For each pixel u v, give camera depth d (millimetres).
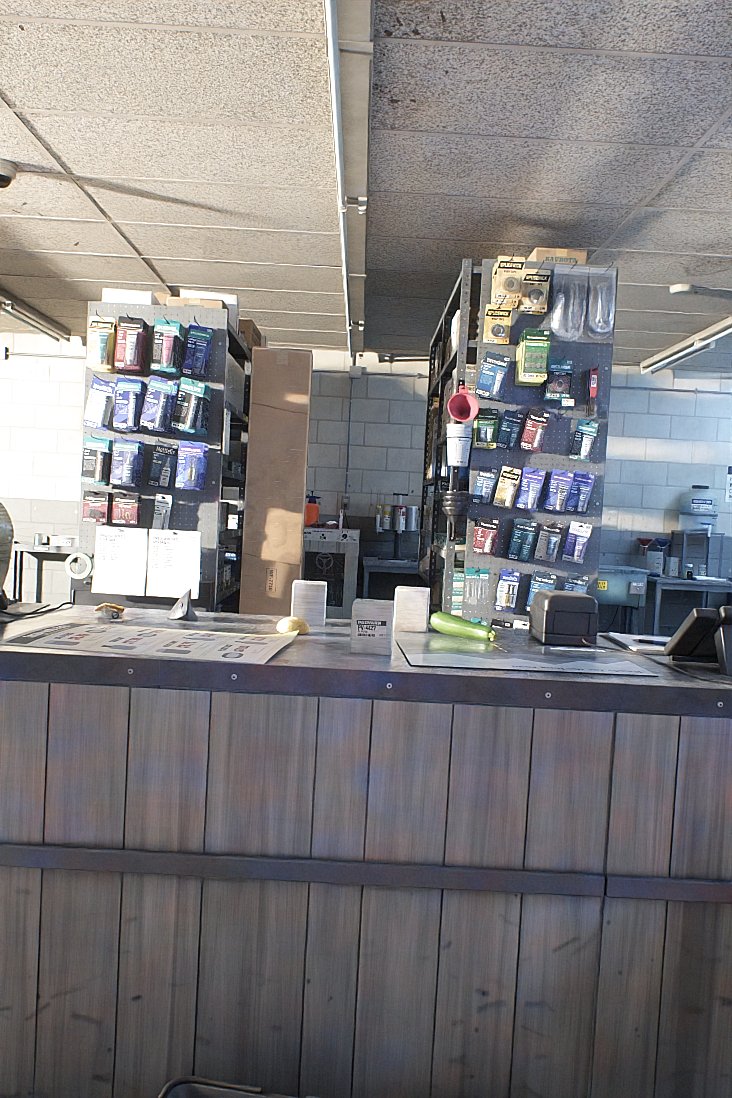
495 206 3835
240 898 1653
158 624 2075
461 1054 1668
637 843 1652
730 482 7648
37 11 2472
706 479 7656
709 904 1657
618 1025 1667
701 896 1640
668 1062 1670
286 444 3998
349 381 7606
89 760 1640
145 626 2032
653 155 3215
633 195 3619
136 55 2685
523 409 3974
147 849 1648
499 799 1647
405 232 4261
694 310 5491
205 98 2948
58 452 7624
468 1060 1669
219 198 3910
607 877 1642
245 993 1661
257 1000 1662
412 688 1637
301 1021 1671
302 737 1640
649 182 3472
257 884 1652
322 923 1656
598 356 3965
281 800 1645
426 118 3013
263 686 1636
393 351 7487
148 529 3901
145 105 3027
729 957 1662
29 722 1637
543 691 1639
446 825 1655
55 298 6135
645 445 7642
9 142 3421
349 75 2626
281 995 1662
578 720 1641
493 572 4006
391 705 1638
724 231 4005
